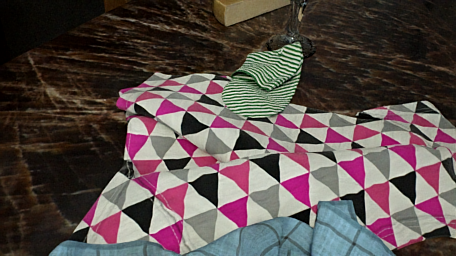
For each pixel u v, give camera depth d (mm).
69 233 320
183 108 390
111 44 535
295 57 486
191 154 385
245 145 366
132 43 540
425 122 440
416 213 346
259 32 582
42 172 365
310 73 509
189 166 373
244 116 406
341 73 513
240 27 590
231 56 529
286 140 399
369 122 428
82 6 1456
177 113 383
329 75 508
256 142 370
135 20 588
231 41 558
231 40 560
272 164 335
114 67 496
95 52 519
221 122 382
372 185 345
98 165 375
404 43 581
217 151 369
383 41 581
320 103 464
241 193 323
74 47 525
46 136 400
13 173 362
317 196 327
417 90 494
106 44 535
